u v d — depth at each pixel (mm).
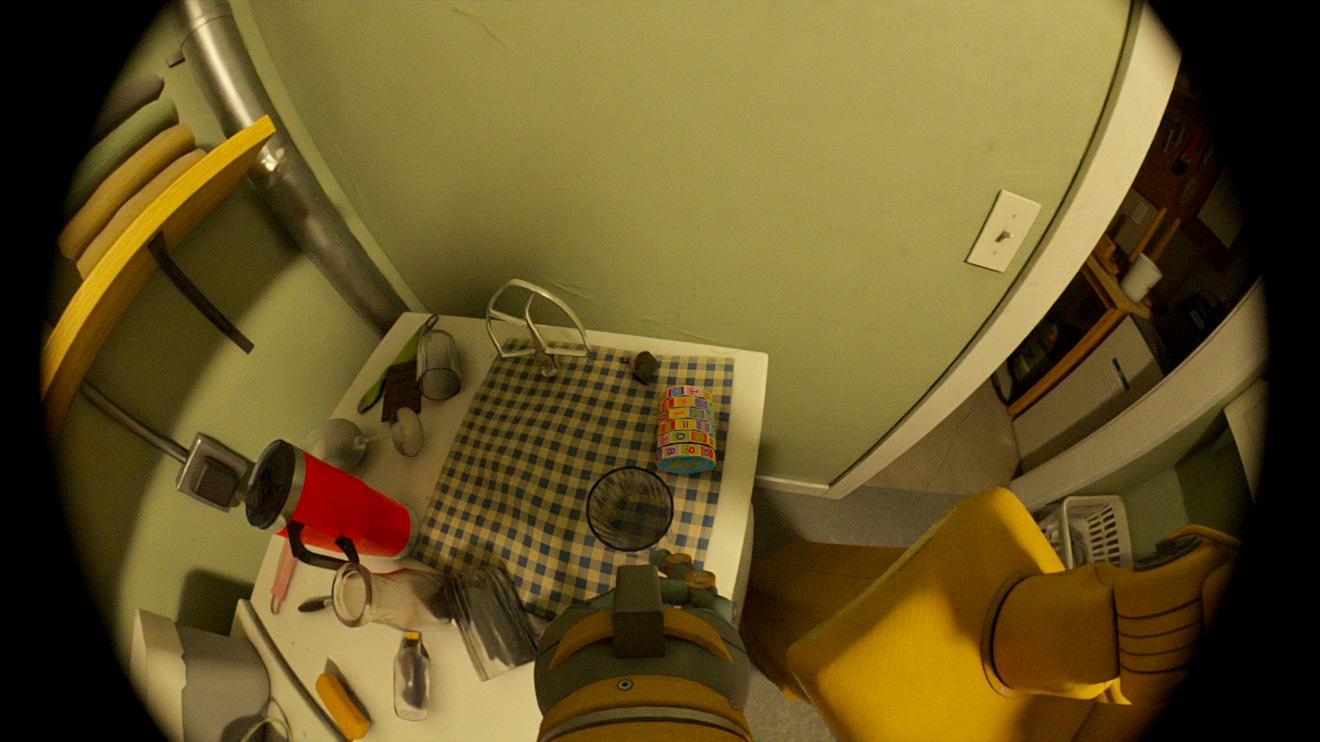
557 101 321
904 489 1126
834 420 736
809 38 206
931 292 389
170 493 185
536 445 382
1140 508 438
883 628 182
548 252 543
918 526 1025
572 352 414
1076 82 94
